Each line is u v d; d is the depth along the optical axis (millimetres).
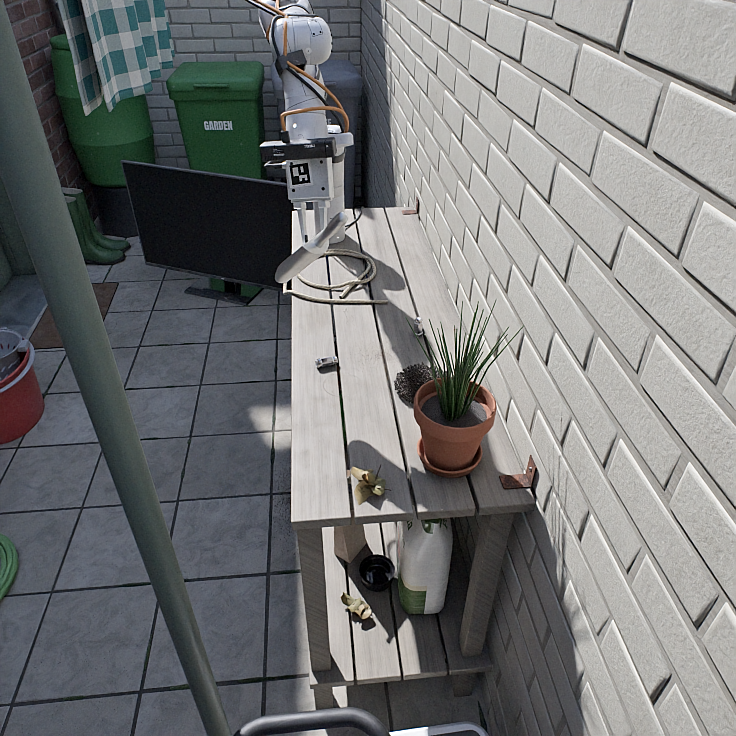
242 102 3182
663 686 669
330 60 3428
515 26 1004
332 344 1383
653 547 668
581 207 799
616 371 731
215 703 1007
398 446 1119
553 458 942
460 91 1379
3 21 409
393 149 2488
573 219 825
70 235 503
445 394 961
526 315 1028
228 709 1466
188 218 2904
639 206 659
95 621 1644
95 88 671
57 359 2607
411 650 1380
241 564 1792
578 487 864
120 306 2961
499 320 1179
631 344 694
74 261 512
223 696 1490
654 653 678
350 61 3618
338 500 1015
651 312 646
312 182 1062
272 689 1504
